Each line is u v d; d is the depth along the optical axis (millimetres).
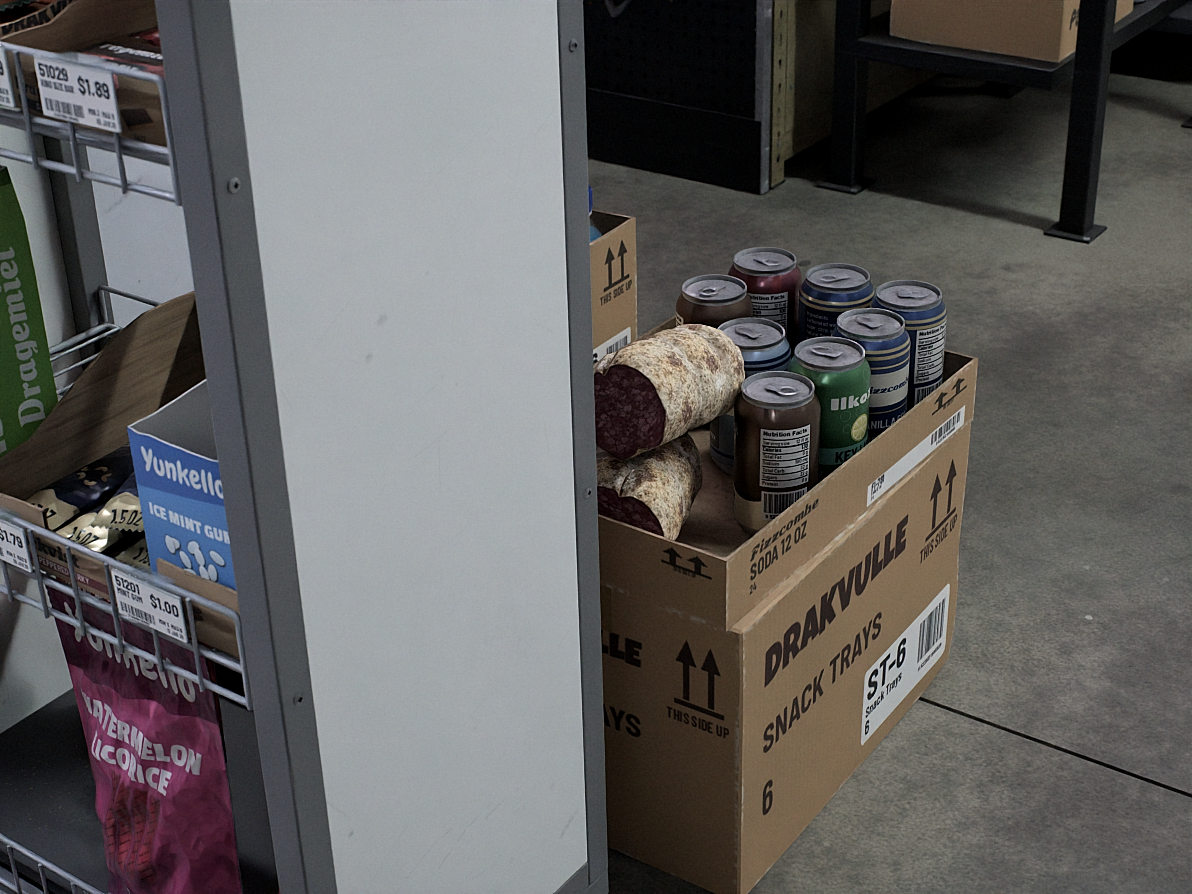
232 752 1444
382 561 1043
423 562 1076
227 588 1011
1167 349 2314
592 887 1358
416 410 1033
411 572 1069
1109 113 3147
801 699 1445
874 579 1508
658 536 1328
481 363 1072
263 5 855
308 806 1044
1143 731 1625
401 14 936
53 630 1518
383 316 987
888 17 2836
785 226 2720
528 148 1055
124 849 1248
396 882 1141
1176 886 1447
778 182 2873
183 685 1158
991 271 2550
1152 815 1524
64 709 1500
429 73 966
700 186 2880
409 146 968
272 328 918
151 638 1156
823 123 2949
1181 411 2164
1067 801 1543
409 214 983
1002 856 1485
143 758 1195
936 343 1532
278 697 999
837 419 1433
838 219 2739
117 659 1201
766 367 1457
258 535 950
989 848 1494
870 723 1588
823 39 2873
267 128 878
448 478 1075
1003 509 1974
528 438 1133
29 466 1167
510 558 1152
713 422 1503
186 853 1212
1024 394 2214
